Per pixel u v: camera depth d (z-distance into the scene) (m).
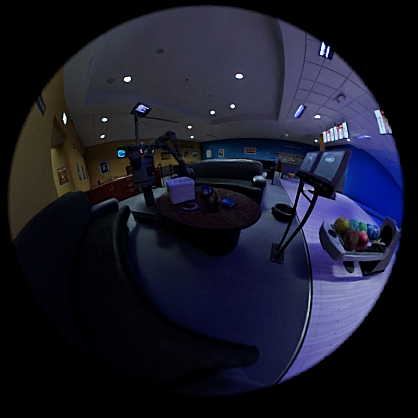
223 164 2.218
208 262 0.865
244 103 2.521
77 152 1.310
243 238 1.126
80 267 0.225
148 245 1.049
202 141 10.172
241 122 4.052
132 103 1.452
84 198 0.657
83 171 2.035
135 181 1.181
